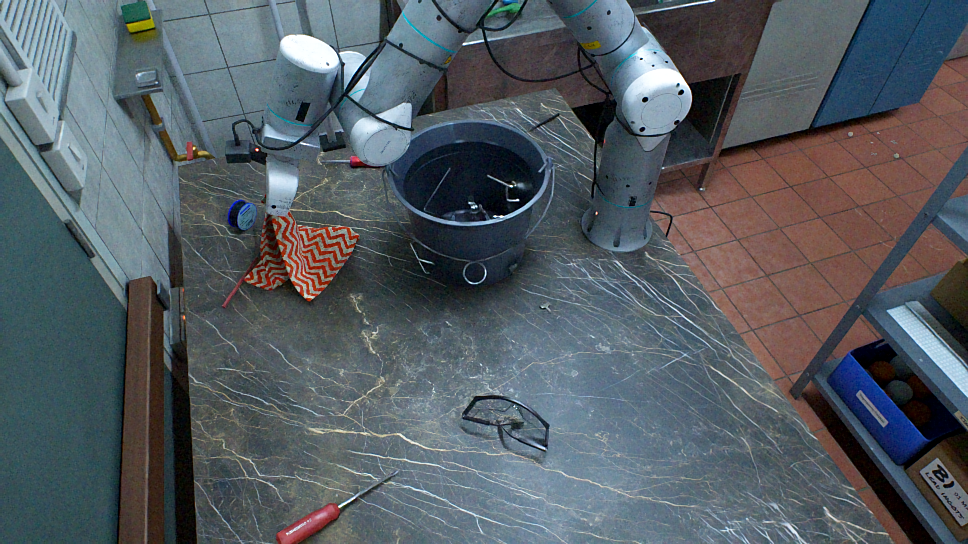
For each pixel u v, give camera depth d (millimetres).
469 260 1233
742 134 2752
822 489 1040
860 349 1838
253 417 1125
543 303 1285
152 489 1004
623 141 1189
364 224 1441
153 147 1740
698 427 1113
